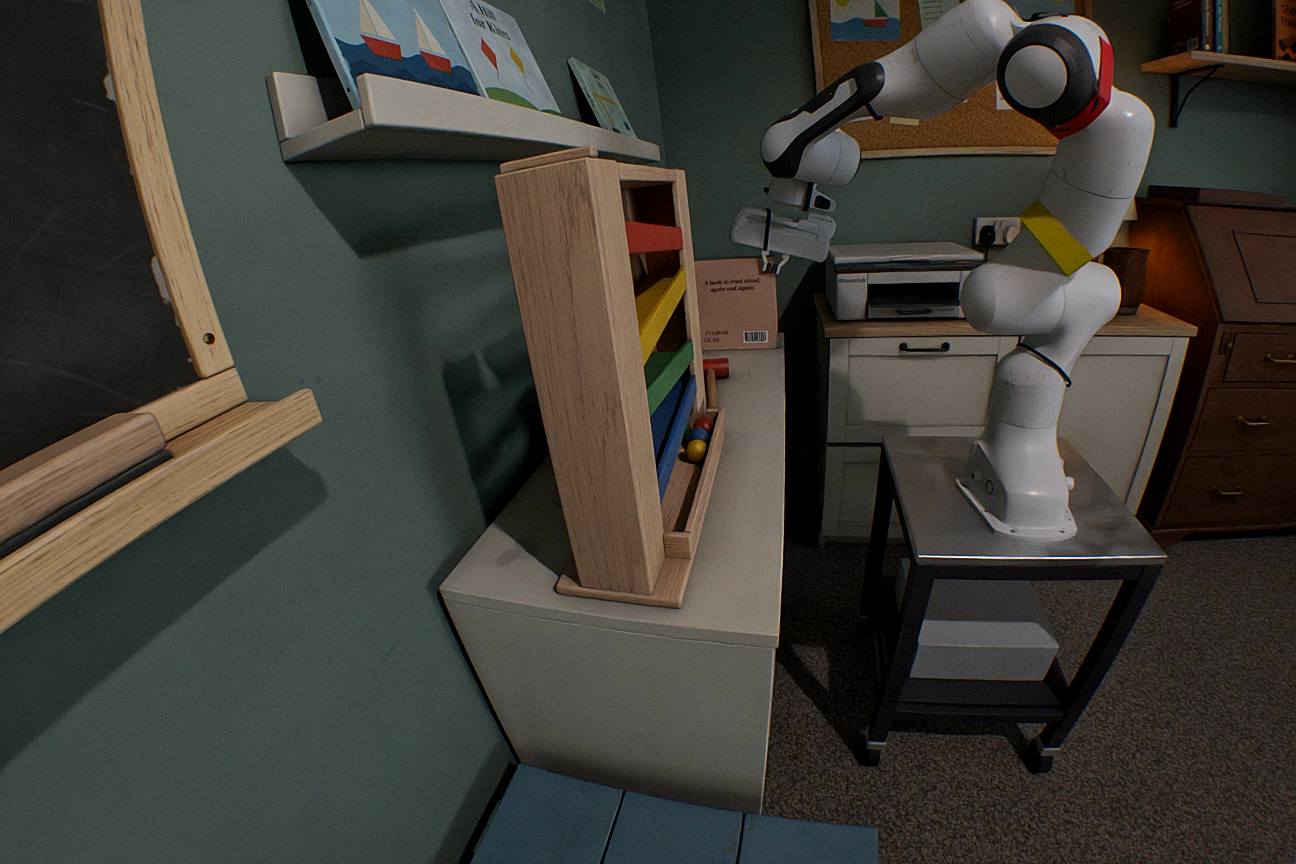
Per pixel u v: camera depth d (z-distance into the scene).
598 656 0.462
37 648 0.177
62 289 0.193
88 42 0.182
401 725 0.450
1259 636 0.789
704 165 1.569
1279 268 0.813
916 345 1.169
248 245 0.315
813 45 1.298
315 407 0.280
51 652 0.183
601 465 0.387
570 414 0.376
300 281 0.361
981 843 0.668
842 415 1.305
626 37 1.189
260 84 0.306
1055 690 0.717
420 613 0.494
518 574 0.500
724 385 0.902
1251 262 0.847
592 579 0.445
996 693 0.750
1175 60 0.864
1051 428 0.643
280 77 0.310
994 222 1.332
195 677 0.264
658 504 0.454
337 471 0.400
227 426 0.261
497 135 0.447
